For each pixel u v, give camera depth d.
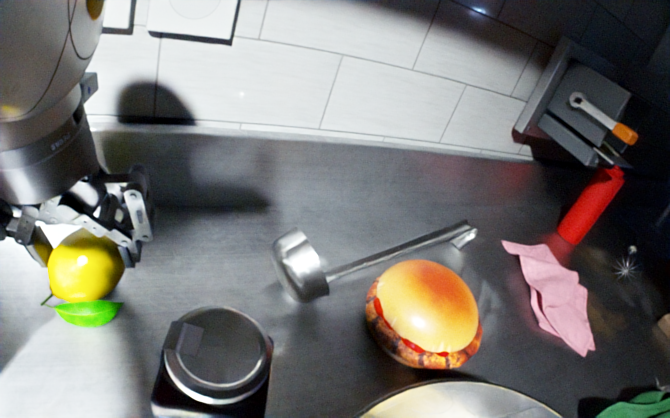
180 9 0.321
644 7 0.542
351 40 0.419
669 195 1.125
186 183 0.427
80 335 0.279
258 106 0.432
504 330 0.446
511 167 0.638
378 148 0.501
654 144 0.896
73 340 0.273
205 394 0.193
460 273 0.509
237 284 0.383
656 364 0.473
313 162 0.477
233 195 0.464
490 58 0.505
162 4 0.311
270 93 0.427
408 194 0.582
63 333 0.273
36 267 0.309
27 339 0.255
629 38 0.580
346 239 0.493
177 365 0.198
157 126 0.380
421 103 0.516
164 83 0.372
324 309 0.393
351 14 0.398
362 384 0.336
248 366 0.214
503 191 0.677
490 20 0.463
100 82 0.342
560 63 0.515
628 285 0.637
